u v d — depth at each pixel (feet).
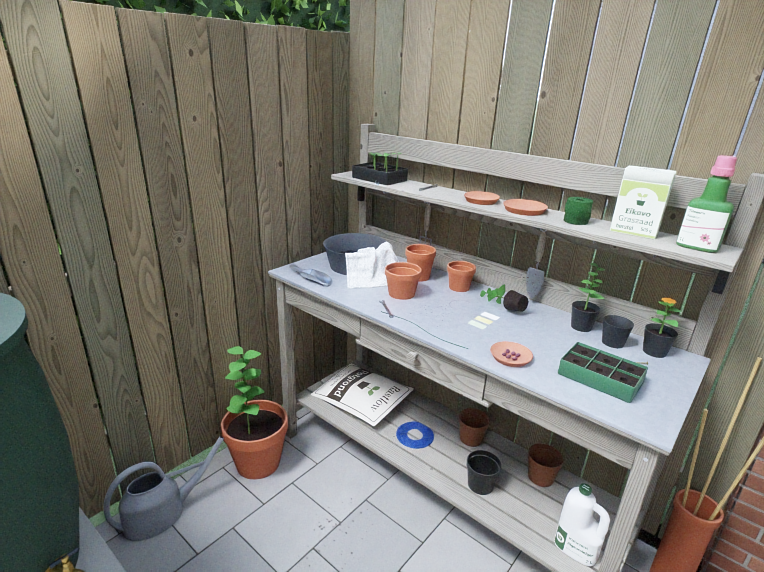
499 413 7.265
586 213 5.003
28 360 3.670
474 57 5.891
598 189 5.216
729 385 5.155
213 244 6.319
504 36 5.591
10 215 4.577
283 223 7.115
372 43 6.787
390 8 6.442
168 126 5.434
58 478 3.849
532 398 4.572
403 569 5.848
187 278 6.178
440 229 6.967
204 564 5.823
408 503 6.719
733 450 5.322
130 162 5.240
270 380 7.906
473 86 6.006
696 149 4.729
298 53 6.451
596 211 5.495
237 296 6.869
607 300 5.499
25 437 3.498
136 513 5.897
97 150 4.966
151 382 6.233
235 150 6.158
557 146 5.562
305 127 6.902
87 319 5.389
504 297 5.698
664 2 4.563
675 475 5.816
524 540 5.521
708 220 4.309
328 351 8.830
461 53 5.983
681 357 4.994
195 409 6.902
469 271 6.088
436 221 6.971
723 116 4.526
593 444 4.300
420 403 7.676
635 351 5.066
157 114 5.307
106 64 4.806
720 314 5.011
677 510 5.362
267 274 7.172
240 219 6.522
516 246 6.266
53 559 3.925
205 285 6.412
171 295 6.078
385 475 7.163
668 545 5.553
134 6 6.751
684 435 5.608
